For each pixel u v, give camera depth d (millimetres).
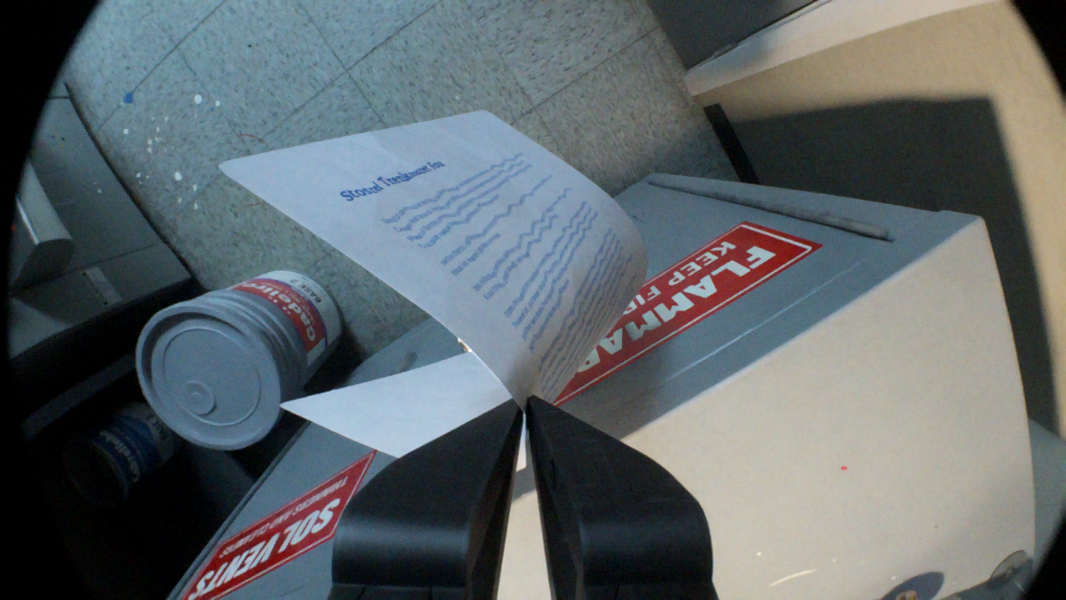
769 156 921
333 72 1023
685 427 296
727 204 580
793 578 342
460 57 1028
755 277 380
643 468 85
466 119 267
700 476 308
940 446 313
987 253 270
